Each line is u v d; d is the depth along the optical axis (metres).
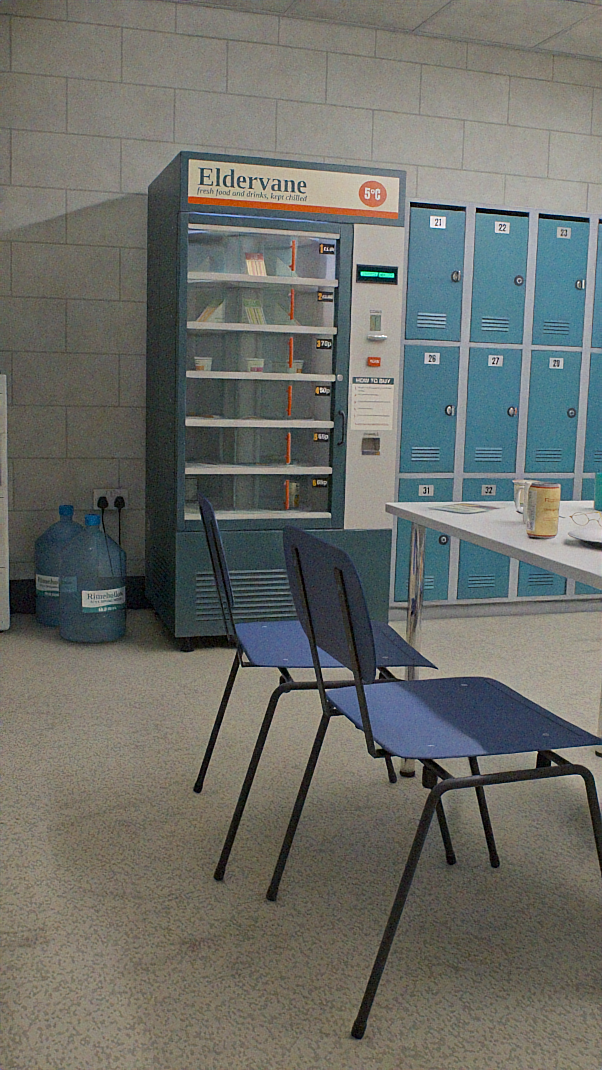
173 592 3.881
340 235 3.823
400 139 4.653
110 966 1.831
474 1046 1.633
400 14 4.358
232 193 3.682
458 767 2.837
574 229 4.478
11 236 4.233
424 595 4.536
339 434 3.941
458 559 4.558
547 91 4.826
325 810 2.531
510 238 4.396
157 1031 1.650
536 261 4.450
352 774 2.768
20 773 2.703
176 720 3.159
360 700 1.700
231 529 3.874
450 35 4.607
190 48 4.324
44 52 4.158
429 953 1.904
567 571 1.865
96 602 3.973
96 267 4.352
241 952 1.891
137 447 4.520
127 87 4.275
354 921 2.012
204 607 3.887
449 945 1.933
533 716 1.887
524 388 4.524
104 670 3.663
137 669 3.688
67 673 3.613
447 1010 1.729
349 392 3.927
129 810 2.497
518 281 4.435
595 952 1.917
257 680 3.599
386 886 2.156
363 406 3.951
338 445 3.943
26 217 4.238
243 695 3.425
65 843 2.309
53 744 2.922
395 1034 1.660
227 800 2.574
